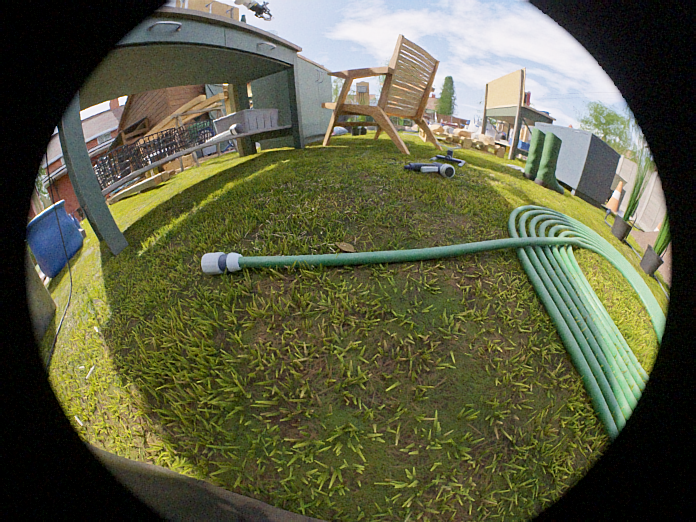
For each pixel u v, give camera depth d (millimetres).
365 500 66
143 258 304
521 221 343
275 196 462
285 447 101
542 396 100
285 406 130
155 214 542
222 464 75
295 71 899
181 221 434
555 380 107
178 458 67
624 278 171
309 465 91
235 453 89
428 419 111
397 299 218
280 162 900
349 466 91
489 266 253
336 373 155
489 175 746
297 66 891
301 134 1256
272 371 154
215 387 134
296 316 204
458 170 708
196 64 415
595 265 231
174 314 194
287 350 172
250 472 78
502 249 278
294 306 212
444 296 217
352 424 119
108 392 81
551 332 151
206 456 79
